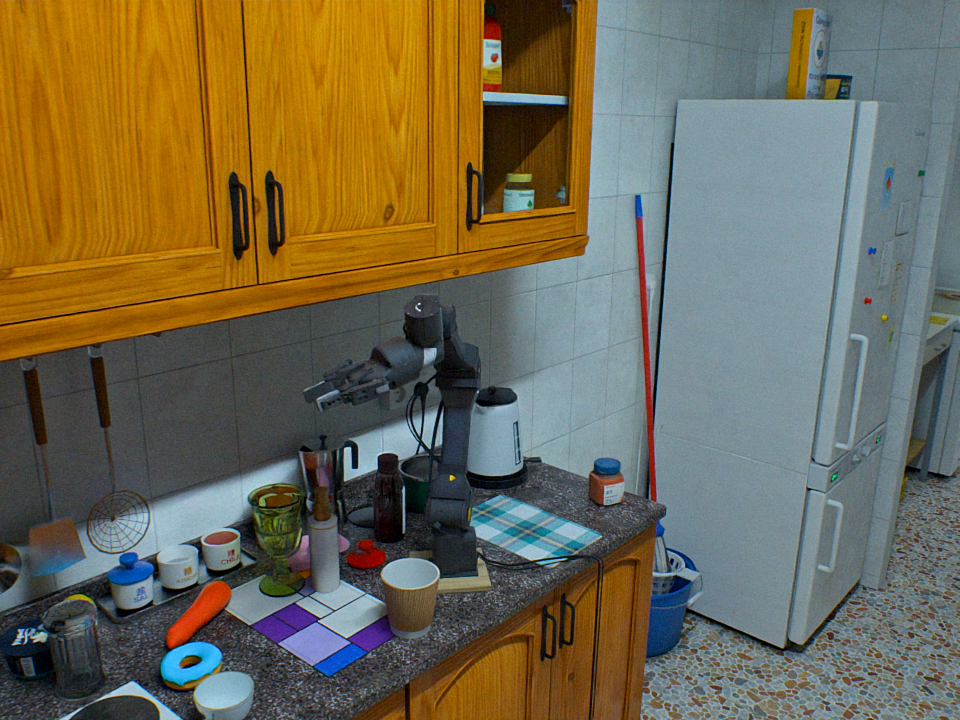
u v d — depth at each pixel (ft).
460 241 5.376
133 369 5.016
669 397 9.673
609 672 6.451
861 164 7.729
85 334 3.690
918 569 11.197
